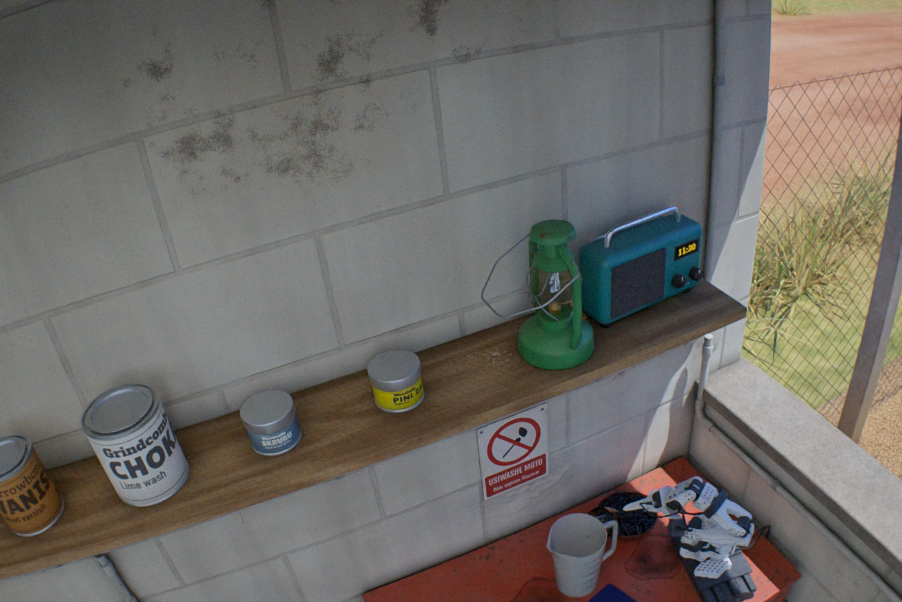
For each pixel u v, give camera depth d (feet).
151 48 2.894
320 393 3.990
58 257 3.127
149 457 3.193
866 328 8.559
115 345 3.452
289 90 3.250
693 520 4.575
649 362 5.180
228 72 3.093
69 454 3.603
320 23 3.160
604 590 4.792
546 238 3.640
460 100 3.630
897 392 10.265
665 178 4.434
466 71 3.567
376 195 3.687
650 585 4.786
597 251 4.040
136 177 3.130
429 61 3.463
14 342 3.201
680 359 5.323
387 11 3.259
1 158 2.803
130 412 3.212
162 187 3.206
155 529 3.195
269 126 3.291
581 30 3.714
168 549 4.180
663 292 4.269
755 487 5.127
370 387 3.993
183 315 3.542
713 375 5.527
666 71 4.061
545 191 4.104
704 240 4.842
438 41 3.432
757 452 5.007
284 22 3.090
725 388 5.367
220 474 3.474
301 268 3.701
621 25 3.796
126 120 2.992
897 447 9.230
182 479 3.415
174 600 4.398
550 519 5.482
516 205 4.067
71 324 3.300
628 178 4.310
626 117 4.097
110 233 3.192
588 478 5.529
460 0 3.375
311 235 3.640
